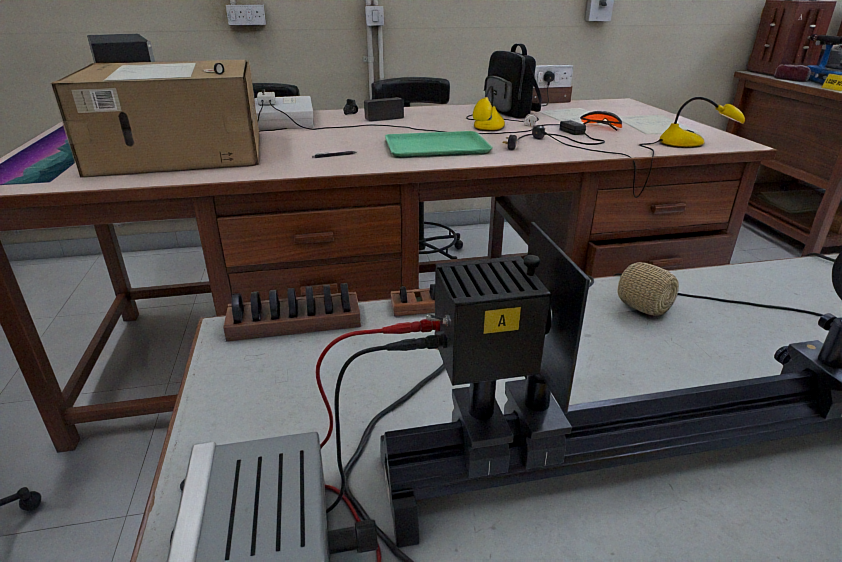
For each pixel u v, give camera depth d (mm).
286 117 1957
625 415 563
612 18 3030
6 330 1545
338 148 1750
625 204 1765
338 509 553
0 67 2566
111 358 2218
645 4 3030
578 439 554
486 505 558
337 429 496
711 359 775
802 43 3010
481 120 1813
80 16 2536
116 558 1450
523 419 528
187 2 2594
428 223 3140
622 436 562
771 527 536
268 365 761
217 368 754
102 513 1573
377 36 2832
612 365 763
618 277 990
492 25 2920
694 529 534
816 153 2882
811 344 633
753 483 583
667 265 1821
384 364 763
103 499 1615
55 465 1728
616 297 927
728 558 507
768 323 858
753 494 571
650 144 1802
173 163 1525
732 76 3340
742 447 629
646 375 743
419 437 525
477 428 513
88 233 3006
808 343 635
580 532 531
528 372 475
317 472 497
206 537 438
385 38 2844
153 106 1446
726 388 585
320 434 645
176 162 1526
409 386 722
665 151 1728
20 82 2611
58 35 2553
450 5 2832
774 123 3125
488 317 438
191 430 650
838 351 586
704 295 934
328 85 2896
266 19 2694
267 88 2543
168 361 2201
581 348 798
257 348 796
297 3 2688
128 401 1778
